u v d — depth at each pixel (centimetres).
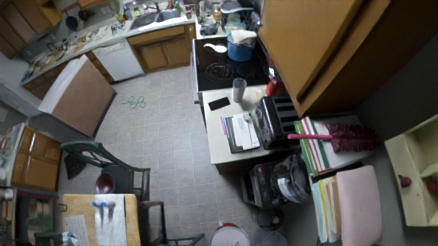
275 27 47.5
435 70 15.3
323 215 36.6
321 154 39.5
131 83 234.4
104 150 89.6
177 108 211.0
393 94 30.8
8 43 85.7
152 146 186.8
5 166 74.9
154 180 168.5
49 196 129.4
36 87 162.3
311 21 29.1
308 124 45.8
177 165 177.1
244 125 93.8
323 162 38.3
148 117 205.1
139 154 181.9
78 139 189.0
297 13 33.1
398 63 23.8
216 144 93.0
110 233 78.5
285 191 61.7
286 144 84.5
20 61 132.4
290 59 43.8
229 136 93.0
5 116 135.2
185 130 196.6
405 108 27.1
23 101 154.7
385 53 21.1
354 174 32.1
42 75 151.2
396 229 27.1
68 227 75.3
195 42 137.0
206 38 139.9
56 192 149.5
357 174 32.0
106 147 184.7
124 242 77.0
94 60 173.2
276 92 99.7
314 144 42.6
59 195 148.2
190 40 190.7
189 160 179.9
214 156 89.8
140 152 183.1
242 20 130.0
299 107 47.5
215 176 172.1
